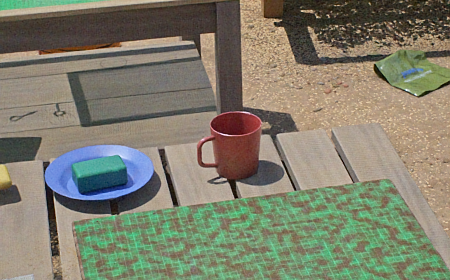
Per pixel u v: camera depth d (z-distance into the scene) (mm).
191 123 3438
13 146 3355
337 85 4169
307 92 4134
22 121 3479
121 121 3462
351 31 4555
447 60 4316
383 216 1941
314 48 4435
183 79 3679
